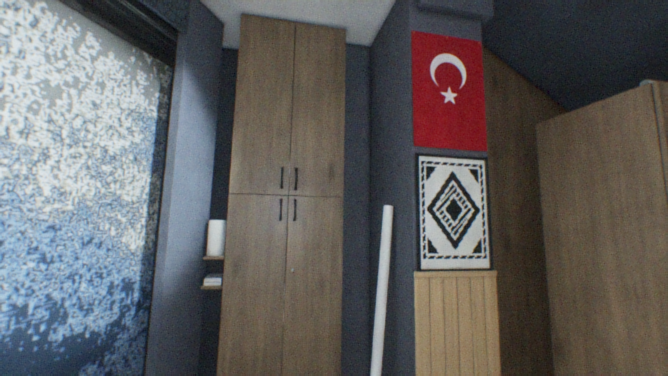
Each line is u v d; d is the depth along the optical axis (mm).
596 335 1312
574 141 1450
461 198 1563
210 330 2142
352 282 2098
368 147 2255
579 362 1379
